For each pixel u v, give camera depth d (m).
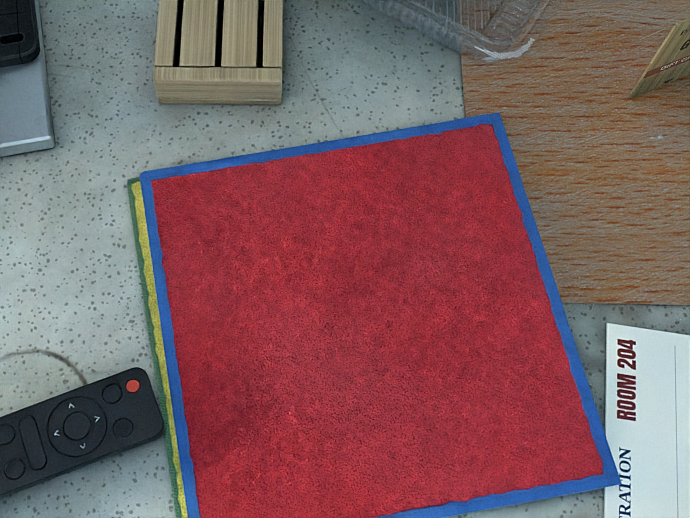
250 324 0.575
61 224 0.610
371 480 0.535
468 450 0.540
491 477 0.534
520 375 0.557
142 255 0.597
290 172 0.616
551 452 0.539
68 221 0.611
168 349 0.570
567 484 0.531
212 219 0.604
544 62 0.649
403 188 0.610
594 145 0.622
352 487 0.534
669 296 0.578
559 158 0.619
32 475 0.528
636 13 0.664
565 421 0.546
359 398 0.554
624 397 0.554
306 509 0.529
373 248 0.593
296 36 0.666
